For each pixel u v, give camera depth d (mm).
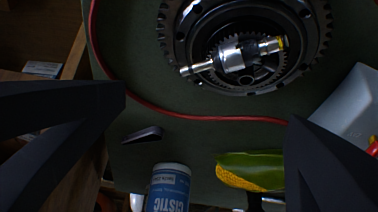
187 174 434
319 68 230
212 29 181
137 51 237
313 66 229
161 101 296
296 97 267
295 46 183
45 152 60
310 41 180
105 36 226
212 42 179
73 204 405
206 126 331
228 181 349
